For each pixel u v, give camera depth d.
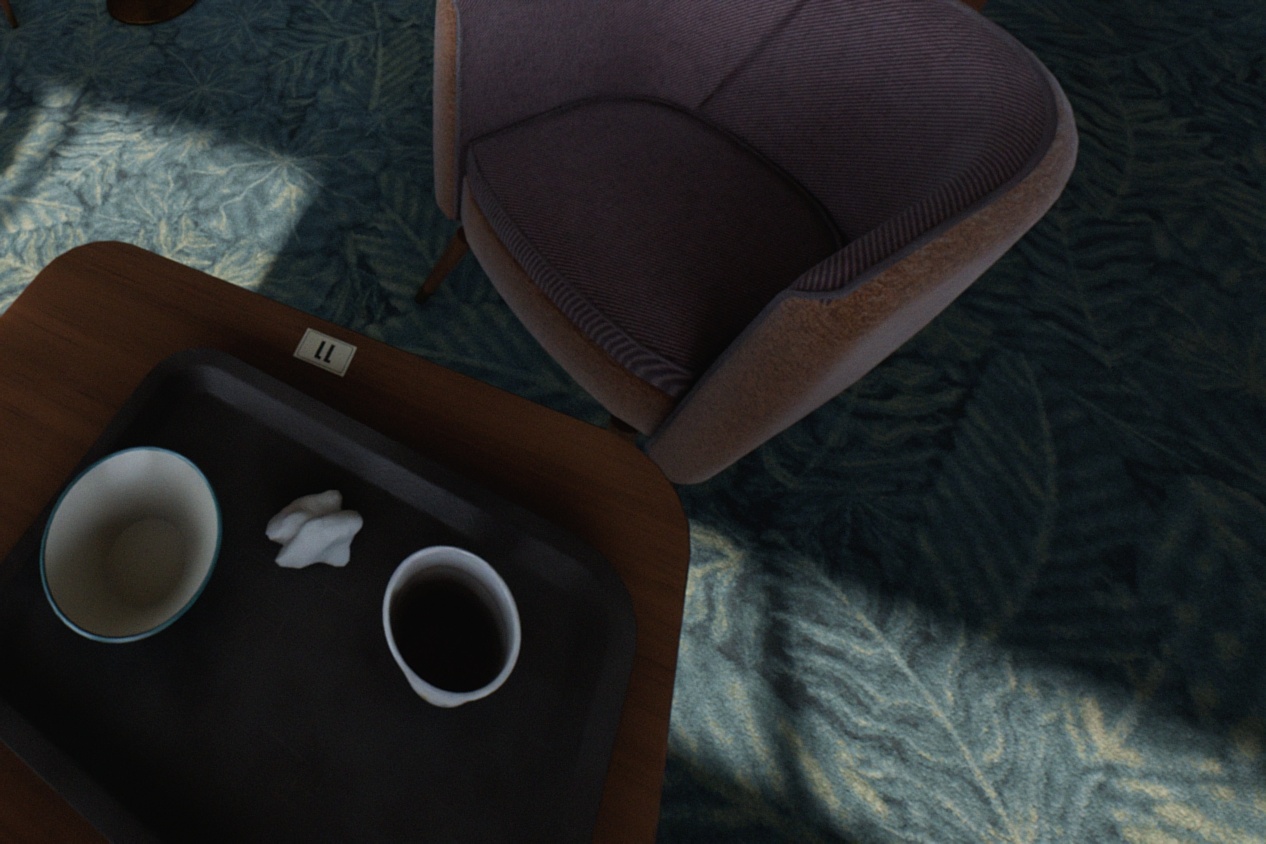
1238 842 0.922
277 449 0.628
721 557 1.193
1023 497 1.219
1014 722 1.021
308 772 0.476
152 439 0.643
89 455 0.618
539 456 0.609
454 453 0.617
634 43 1.308
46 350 0.719
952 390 1.353
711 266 1.069
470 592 0.501
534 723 0.484
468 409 0.643
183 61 2.254
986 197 0.756
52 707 0.509
